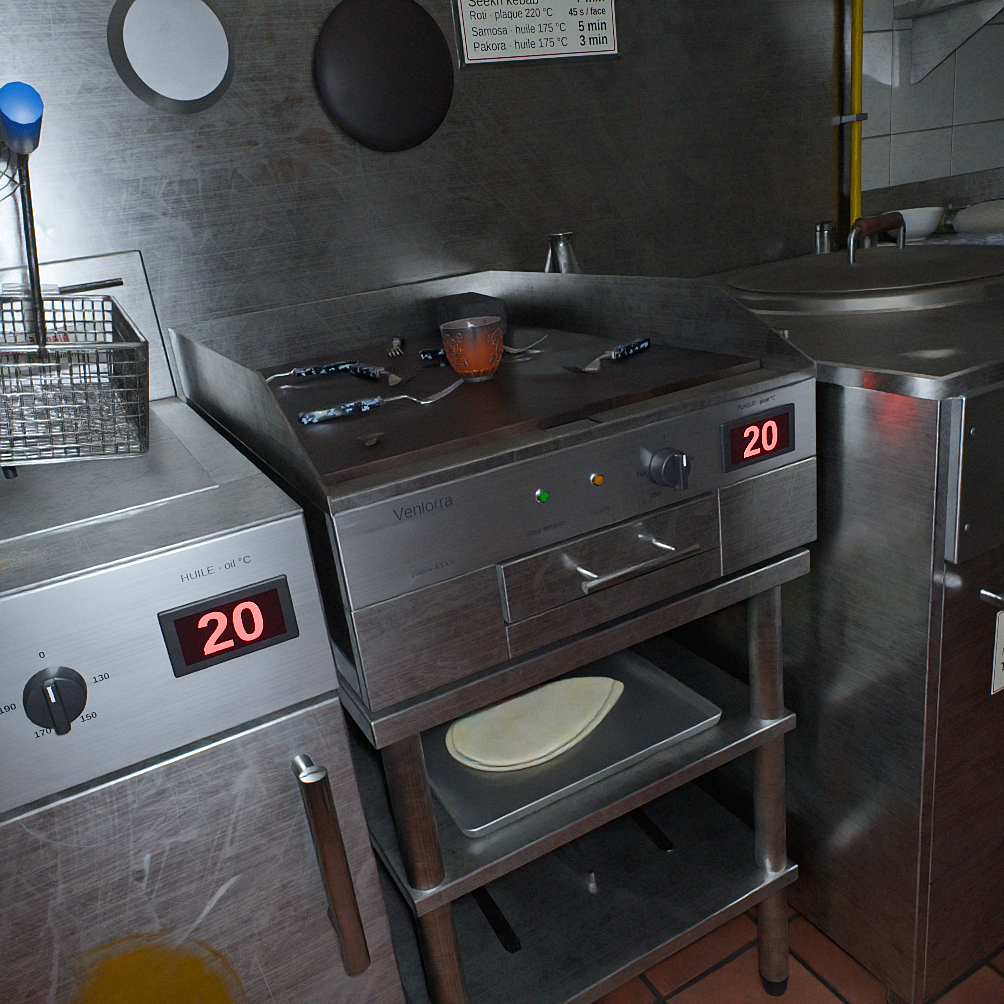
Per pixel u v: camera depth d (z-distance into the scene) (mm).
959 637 936
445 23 1386
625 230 1635
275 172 1320
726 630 1216
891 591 938
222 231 1305
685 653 1247
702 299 1043
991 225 1687
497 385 1026
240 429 967
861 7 1729
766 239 1799
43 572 630
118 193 1229
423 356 1244
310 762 734
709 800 1300
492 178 1486
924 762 963
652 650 1266
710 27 1615
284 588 696
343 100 1321
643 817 1267
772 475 928
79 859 675
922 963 1068
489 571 789
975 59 1959
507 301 1471
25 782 642
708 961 1303
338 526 709
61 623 627
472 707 829
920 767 968
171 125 1240
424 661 779
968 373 829
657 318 1128
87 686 646
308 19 1291
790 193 1800
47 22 1144
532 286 1385
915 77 1850
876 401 889
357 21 1299
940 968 1093
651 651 1264
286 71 1294
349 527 714
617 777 1011
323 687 738
